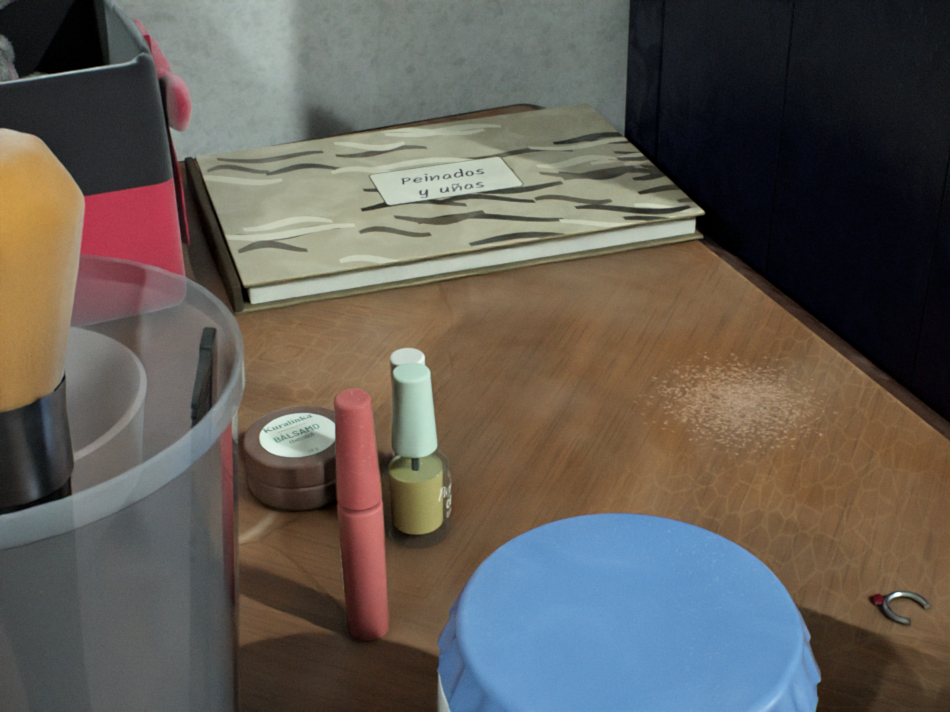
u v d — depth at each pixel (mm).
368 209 724
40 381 307
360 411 427
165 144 628
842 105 706
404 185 748
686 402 593
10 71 649
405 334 645
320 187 748
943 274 660
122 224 635
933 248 665
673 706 320
